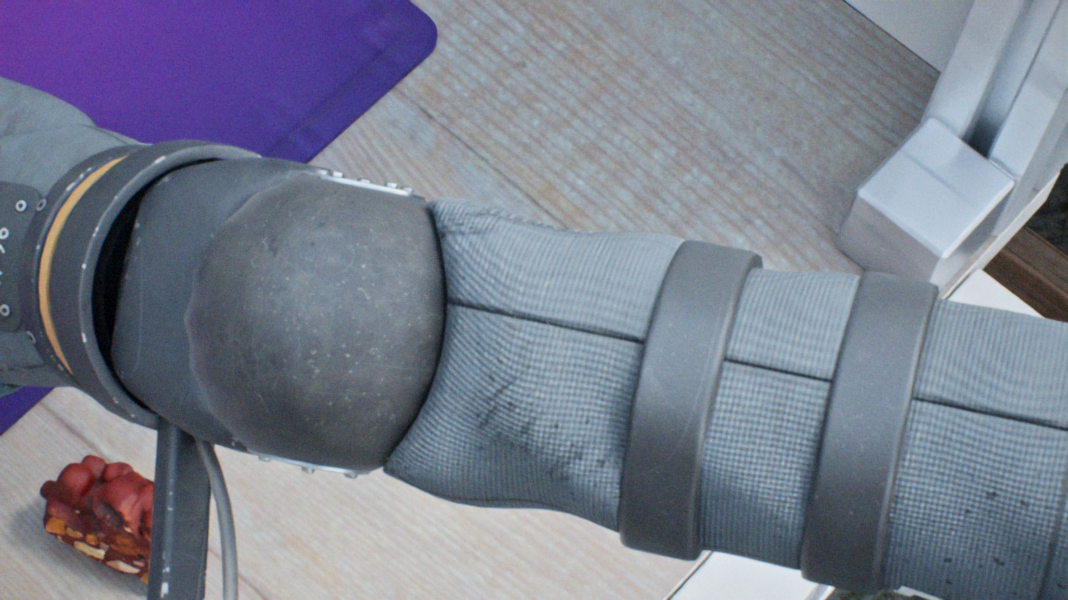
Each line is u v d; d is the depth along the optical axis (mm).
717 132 877
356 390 524
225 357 530
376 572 788
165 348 568
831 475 502
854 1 904
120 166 581
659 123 876
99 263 577
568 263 522
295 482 799
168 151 581
